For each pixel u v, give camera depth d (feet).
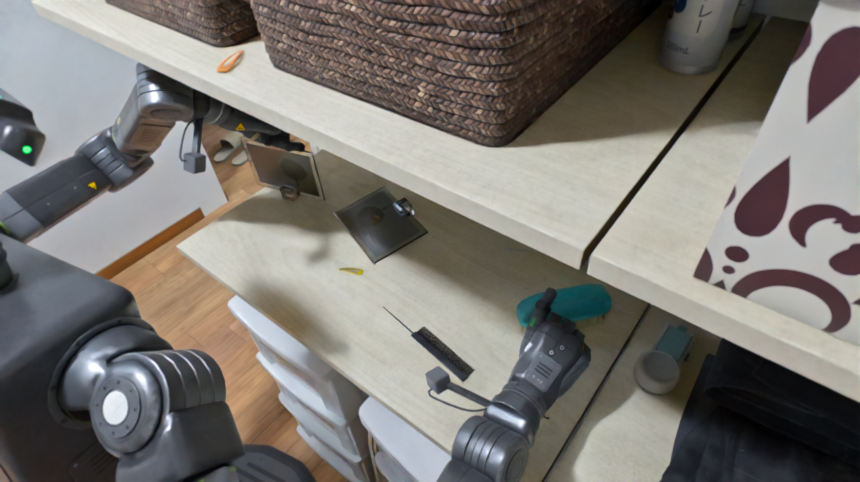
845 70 0.616
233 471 1.672
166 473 1.508
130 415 1.550
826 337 0.837
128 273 6.707
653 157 1.200
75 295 1.772
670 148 1.304
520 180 1.167
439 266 3.050
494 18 1.029
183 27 1.826
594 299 2.648
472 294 2.886
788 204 0.753
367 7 1.206
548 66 1.252
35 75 5.136
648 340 2.614
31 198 2.546
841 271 0.765
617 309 2.760
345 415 3.562
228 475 1.616
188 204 7.136
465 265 3.044
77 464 1.804
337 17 1.292
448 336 2.696
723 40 1.406
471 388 2.477
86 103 5.604
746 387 1.832
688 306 0.922
